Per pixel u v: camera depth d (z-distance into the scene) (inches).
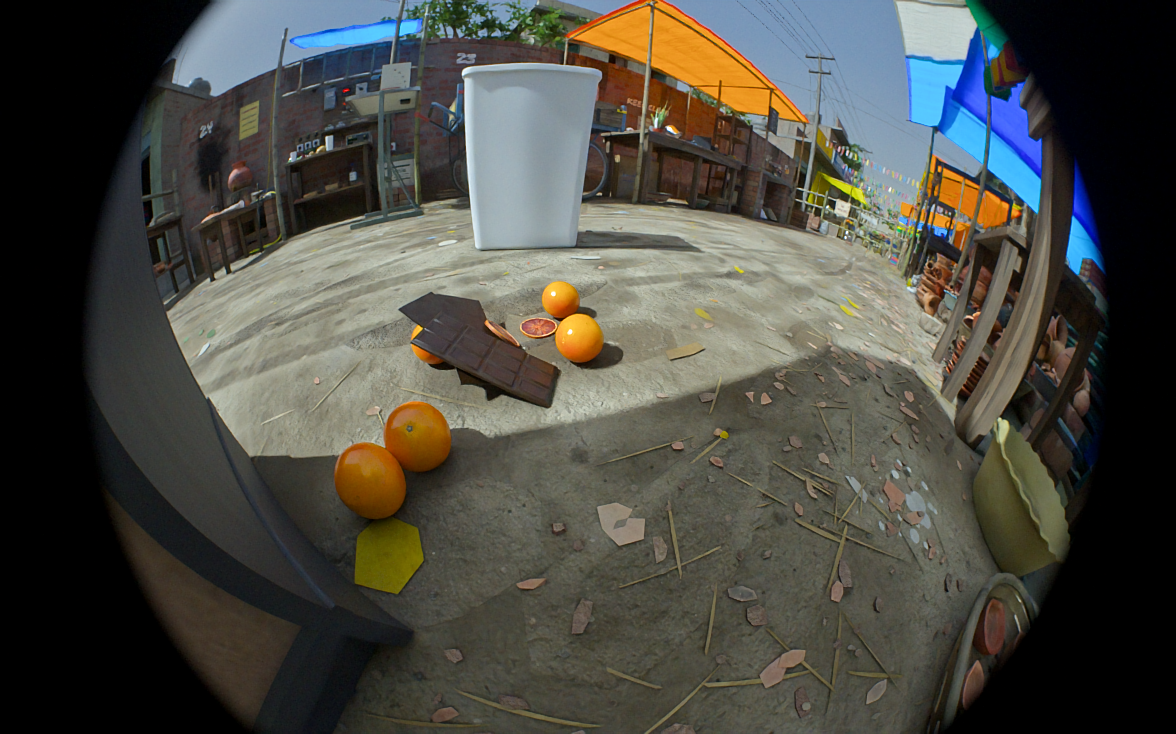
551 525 8.07
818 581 5.77
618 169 117.70
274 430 8.18
